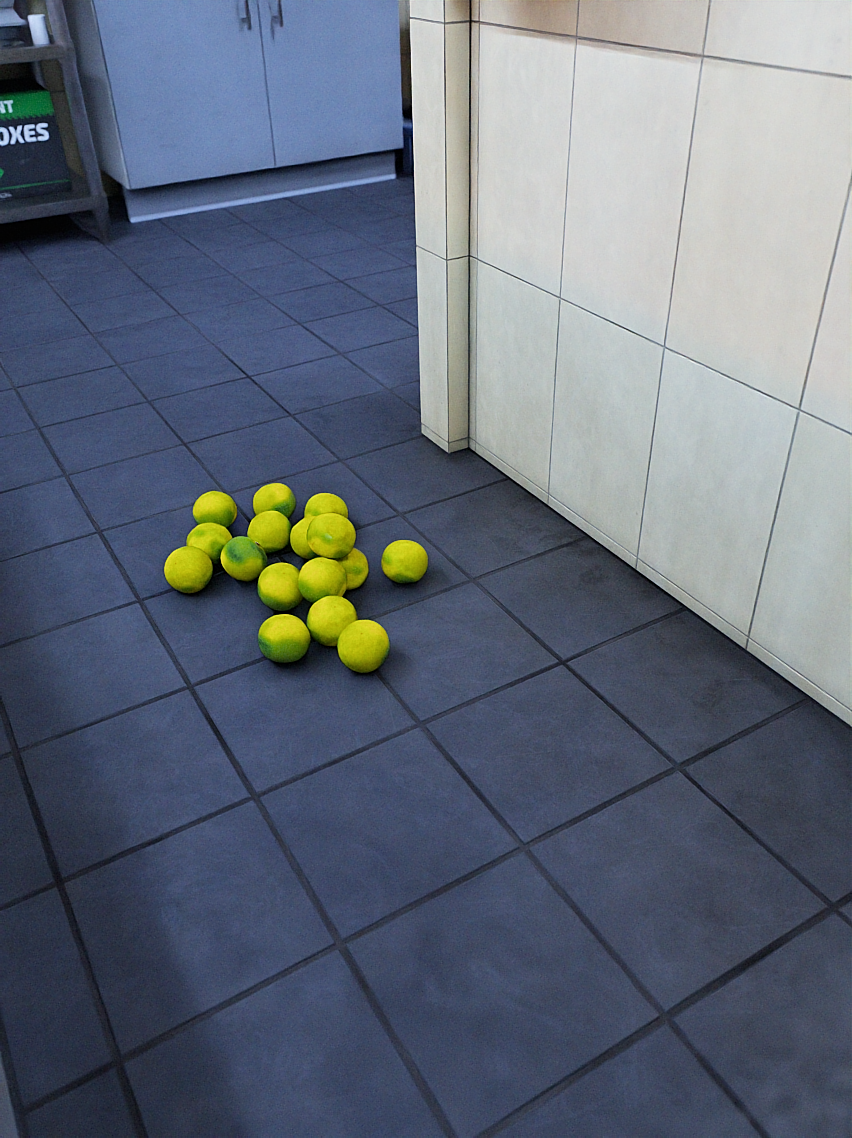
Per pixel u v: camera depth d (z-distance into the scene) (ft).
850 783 3.263
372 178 10.096
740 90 3.039
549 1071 2.501
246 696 3.691
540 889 2.949
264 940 2.831
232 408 5.763
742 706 3.576
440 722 3.547
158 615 4.121
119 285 7.630
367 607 4.128
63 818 3.227
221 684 3.751
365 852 3.078
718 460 3.631
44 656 3.918
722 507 3.692
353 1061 2.535
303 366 6.246
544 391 4.481
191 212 9.319
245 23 8.559
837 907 2.880
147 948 2.821
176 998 2.692
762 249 3.153
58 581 4.347
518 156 4.105
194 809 3.242
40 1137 2.406
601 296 3.919
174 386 6.042
